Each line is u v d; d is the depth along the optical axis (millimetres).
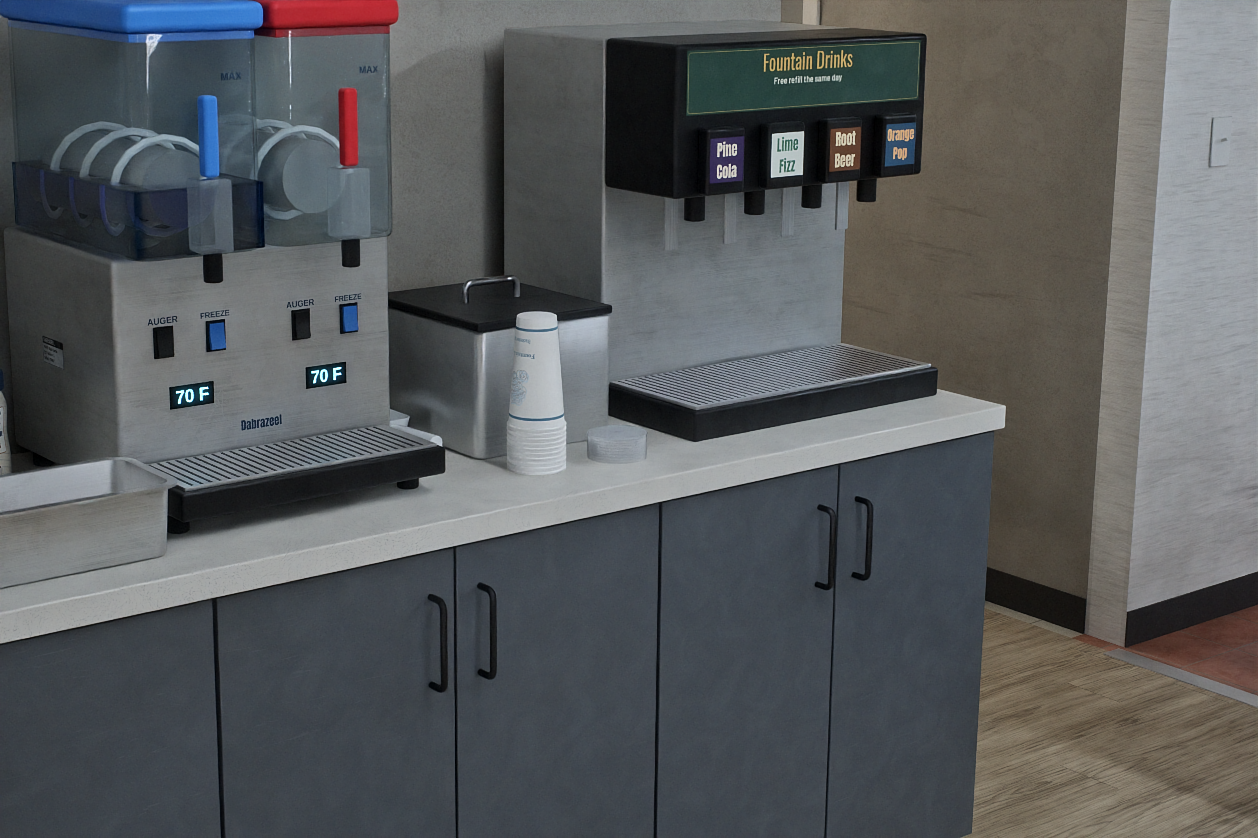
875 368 3654
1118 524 5065
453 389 3270
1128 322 4957
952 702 3725
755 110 3390
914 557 3586
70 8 2844
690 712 3323
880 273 5566
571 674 3152
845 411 3571
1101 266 4996
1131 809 4195
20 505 2776
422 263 3687
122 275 2855
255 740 2823
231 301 2966
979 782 4315
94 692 2657
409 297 3392
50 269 2996
